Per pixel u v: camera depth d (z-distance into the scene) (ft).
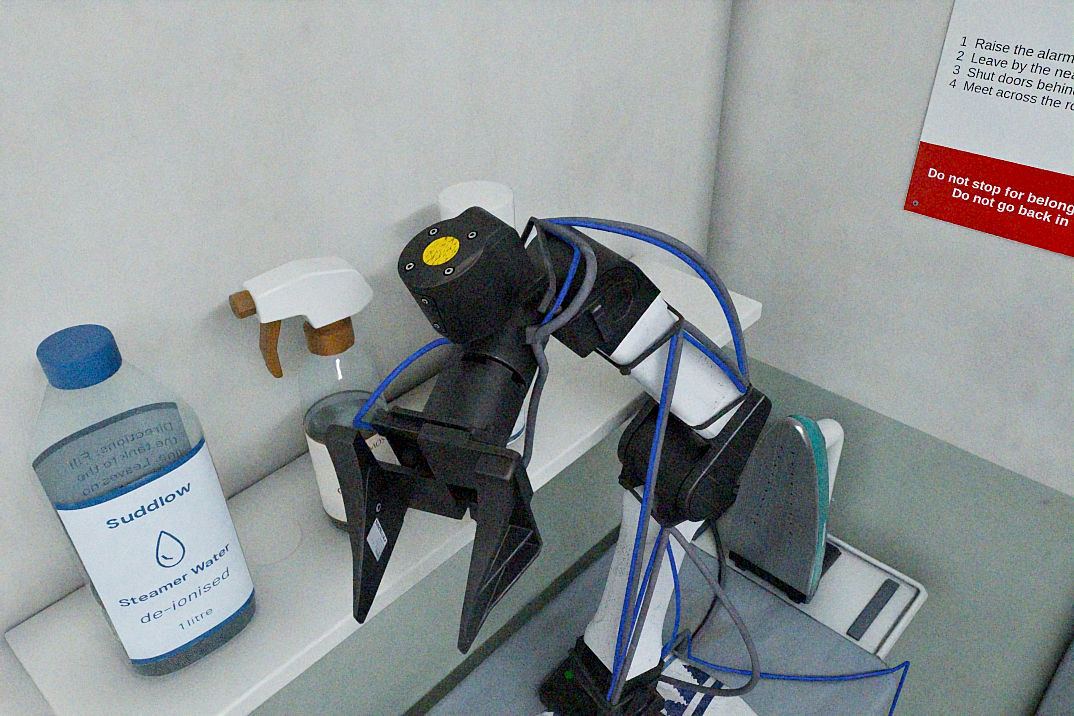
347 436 1.592
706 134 3.432
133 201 1.847
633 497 2.551
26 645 1.974
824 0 2.969
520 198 2.756
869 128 3.056
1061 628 3.431
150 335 1.995
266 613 2.020
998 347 3.089
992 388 3.174
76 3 1.630
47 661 1.938
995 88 2.718
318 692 2.977
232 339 2.161
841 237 3.321
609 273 1.805
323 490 2.136
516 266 1.711
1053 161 2.697
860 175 3.157
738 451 2.396
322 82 2.069
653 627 2.740
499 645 3.804
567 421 2.552
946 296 3.136
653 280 3.201
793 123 3.249
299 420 2.429
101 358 1.517
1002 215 2.871
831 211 3.302
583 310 1.776
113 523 1.615
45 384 1.862
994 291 3.009
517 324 1.804
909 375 3.386
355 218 2.298
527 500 1.603
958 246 3.025
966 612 3.715
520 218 2.794
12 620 2.024
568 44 2.646
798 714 3.192
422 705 3.518
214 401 2.194
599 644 2.790
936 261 3.104
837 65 3.036
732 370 2.203
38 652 1.958
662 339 2.001
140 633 1.781
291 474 2.402
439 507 1.802
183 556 1.748
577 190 2.958
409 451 1.708
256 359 2.239
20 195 1.684
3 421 1.828
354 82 2.134
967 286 3.067
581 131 2.852
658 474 2.435
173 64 1.799
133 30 1.719
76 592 2.092
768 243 3.566
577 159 2.893
